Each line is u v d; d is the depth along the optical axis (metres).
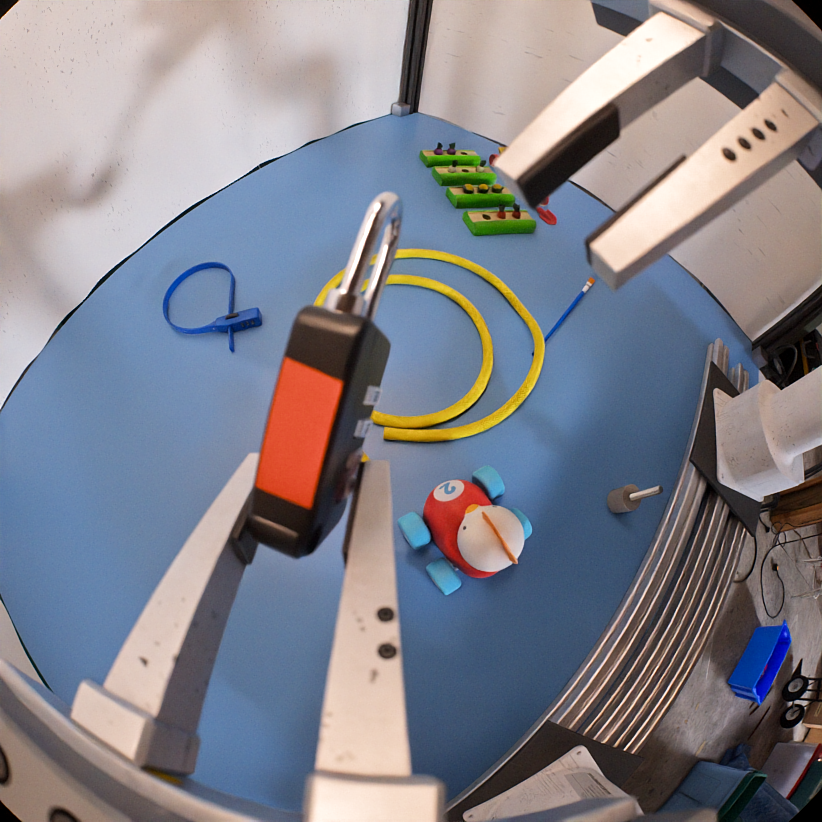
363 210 0.425
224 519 0.075
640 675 0.212
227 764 0.174
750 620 0.985
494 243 0.421
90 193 0.253
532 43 0.327
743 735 0.631
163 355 0.323
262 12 0.213
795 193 0.196
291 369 0.072
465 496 0.256
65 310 0.327
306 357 0.071
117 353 0.319
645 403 0.353
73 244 0.280
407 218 0.425
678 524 0.270
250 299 0.357
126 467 0.275
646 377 0.367
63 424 0.279
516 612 0.263
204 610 0.056
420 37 0.395
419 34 0.387
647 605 0.244
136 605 0.227
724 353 0.370
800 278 0.274
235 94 0.317
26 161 0.134
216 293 0.357
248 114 0.368
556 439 0.326
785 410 0.210
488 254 0.411
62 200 0.222
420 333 0.356
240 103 0.338
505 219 0.419
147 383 0.310
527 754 0.179
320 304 0.348
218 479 0.284
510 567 0.278
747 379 0.359
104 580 0.228
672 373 0.376
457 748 0.207
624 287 0.423
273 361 0.331
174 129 0.293
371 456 0.305
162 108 0.251
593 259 0.056
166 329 0.335
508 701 0.229
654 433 0.339
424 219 0.427
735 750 0.568
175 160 0.335
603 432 0.333
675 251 0.470
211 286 0.361
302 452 0.072
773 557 1.125
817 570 1.067
